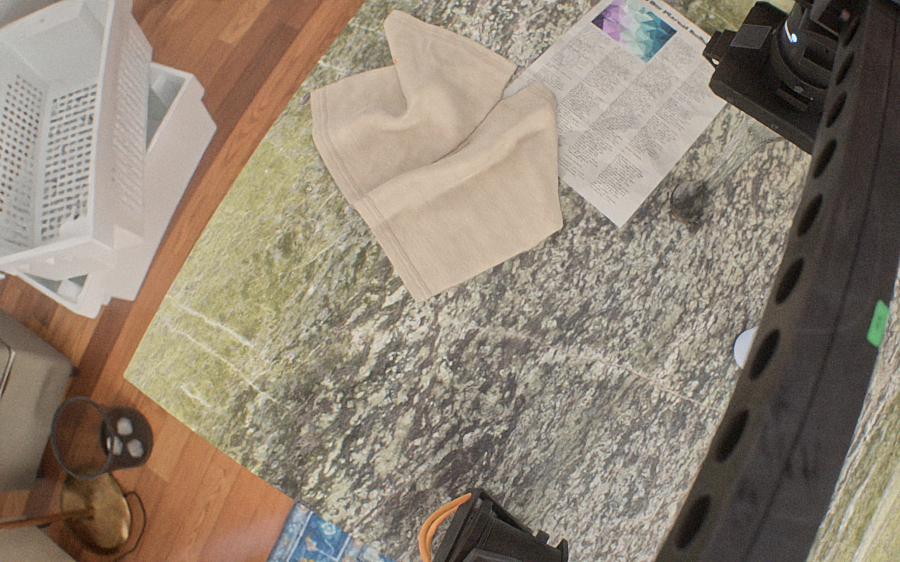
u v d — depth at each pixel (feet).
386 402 2.253
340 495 2.183
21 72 4.260
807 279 0.568
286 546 4.773
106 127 3.744
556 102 2.488
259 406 2.247
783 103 1.352
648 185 2.417
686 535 0.569
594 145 2.450
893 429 2.213
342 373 2.274
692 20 2.581
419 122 2.426
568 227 2.383
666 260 2.358
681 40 2.556
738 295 2.330
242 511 4.857
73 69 4.471
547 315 2.317
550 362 2.282
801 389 0.526
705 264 2.355
